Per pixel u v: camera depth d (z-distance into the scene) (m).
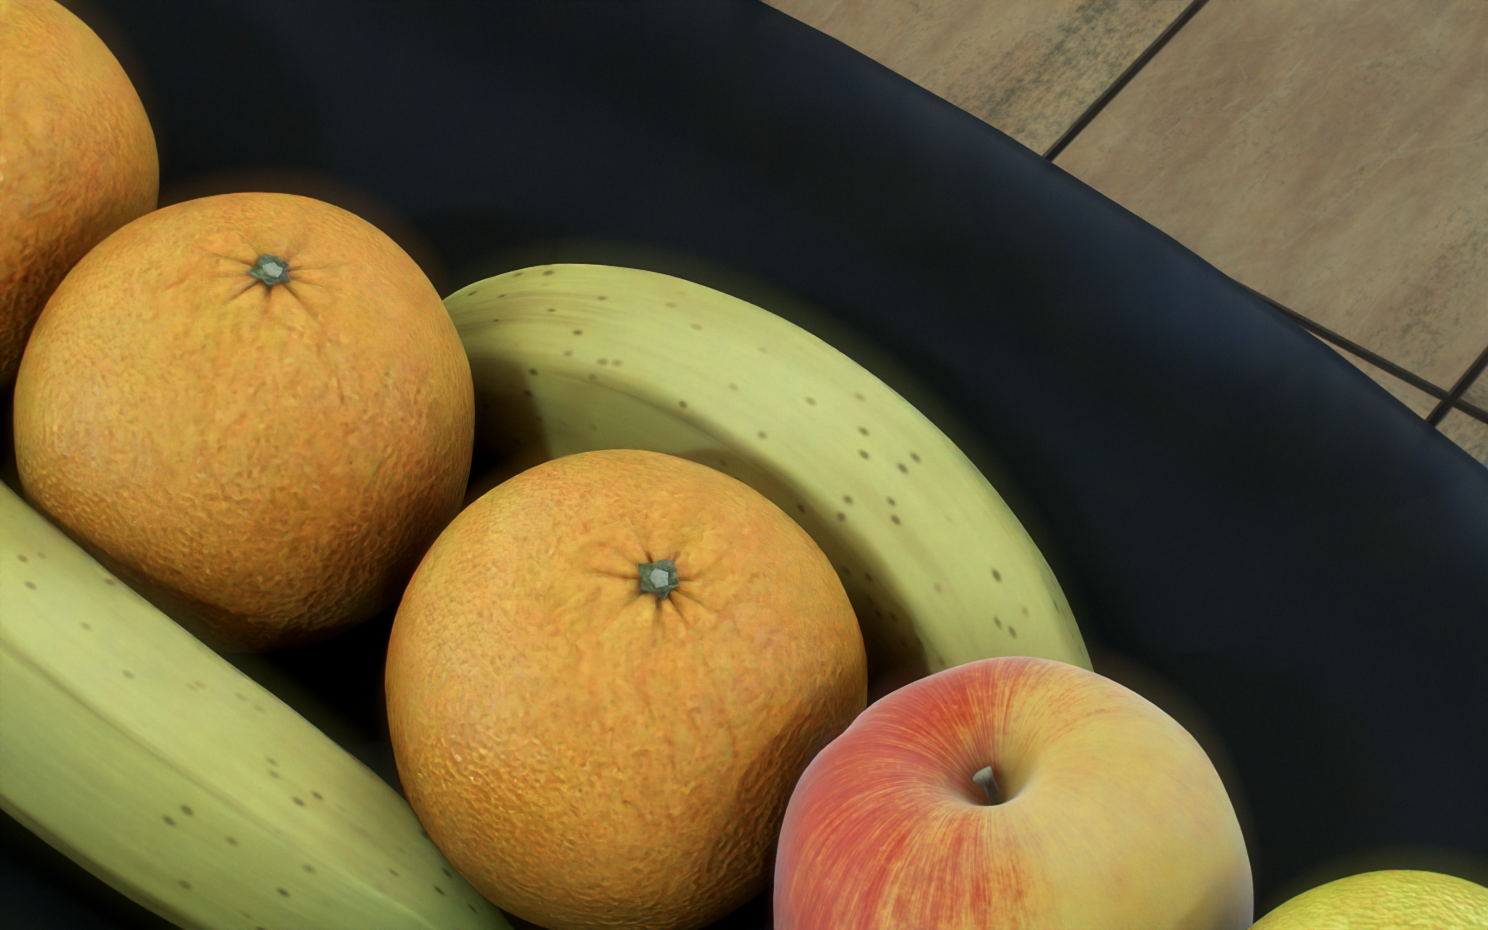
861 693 0.594
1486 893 0.538
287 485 0.604
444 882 0.589
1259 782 0.608
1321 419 0.615
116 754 0.581
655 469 0.588
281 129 0.701
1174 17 2.501
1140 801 0.543
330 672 0.650
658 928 0.588
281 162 0.700
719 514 0.581
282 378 0.603
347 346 0.609
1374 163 2.416
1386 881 0.536
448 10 0.693
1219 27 2.495
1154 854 0.540
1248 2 2.510
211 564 0.608
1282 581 0.618
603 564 0.572
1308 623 0.614
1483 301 2.341
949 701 0.562
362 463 0.609
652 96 0.678
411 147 0.694
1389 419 0.608
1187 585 0.625
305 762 0.587
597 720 0.565
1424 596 0.603
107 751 0.582
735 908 0.595
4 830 0.607
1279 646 0.615
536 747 0.567
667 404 0.626
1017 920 0.535
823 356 0.626
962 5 2.509
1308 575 0.616
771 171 0.668
